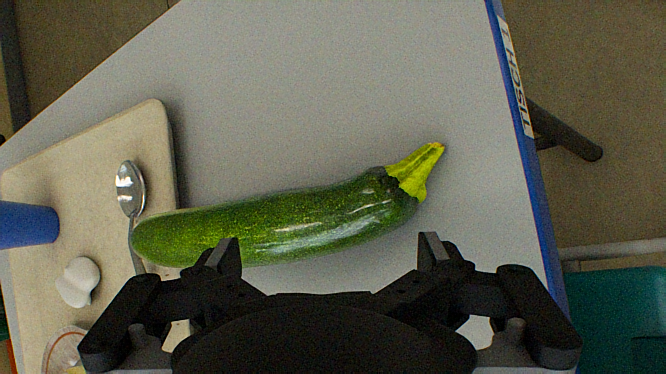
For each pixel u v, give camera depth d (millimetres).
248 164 388
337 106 332
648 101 809
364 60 315
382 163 316
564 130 661
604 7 830
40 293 637
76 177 549
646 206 830
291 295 174
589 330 501
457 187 288
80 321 578
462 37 275
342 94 328
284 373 88
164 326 194
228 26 384
